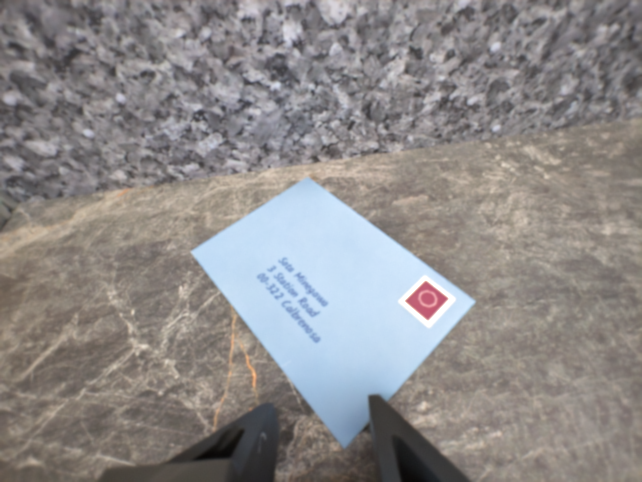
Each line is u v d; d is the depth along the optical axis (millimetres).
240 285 214
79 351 196
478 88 255
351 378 174
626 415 158
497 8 211
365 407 165
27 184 267
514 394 167
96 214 268
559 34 230
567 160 273
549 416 160
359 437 160
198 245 241
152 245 243
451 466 90
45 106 220
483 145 292
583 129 297
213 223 253
